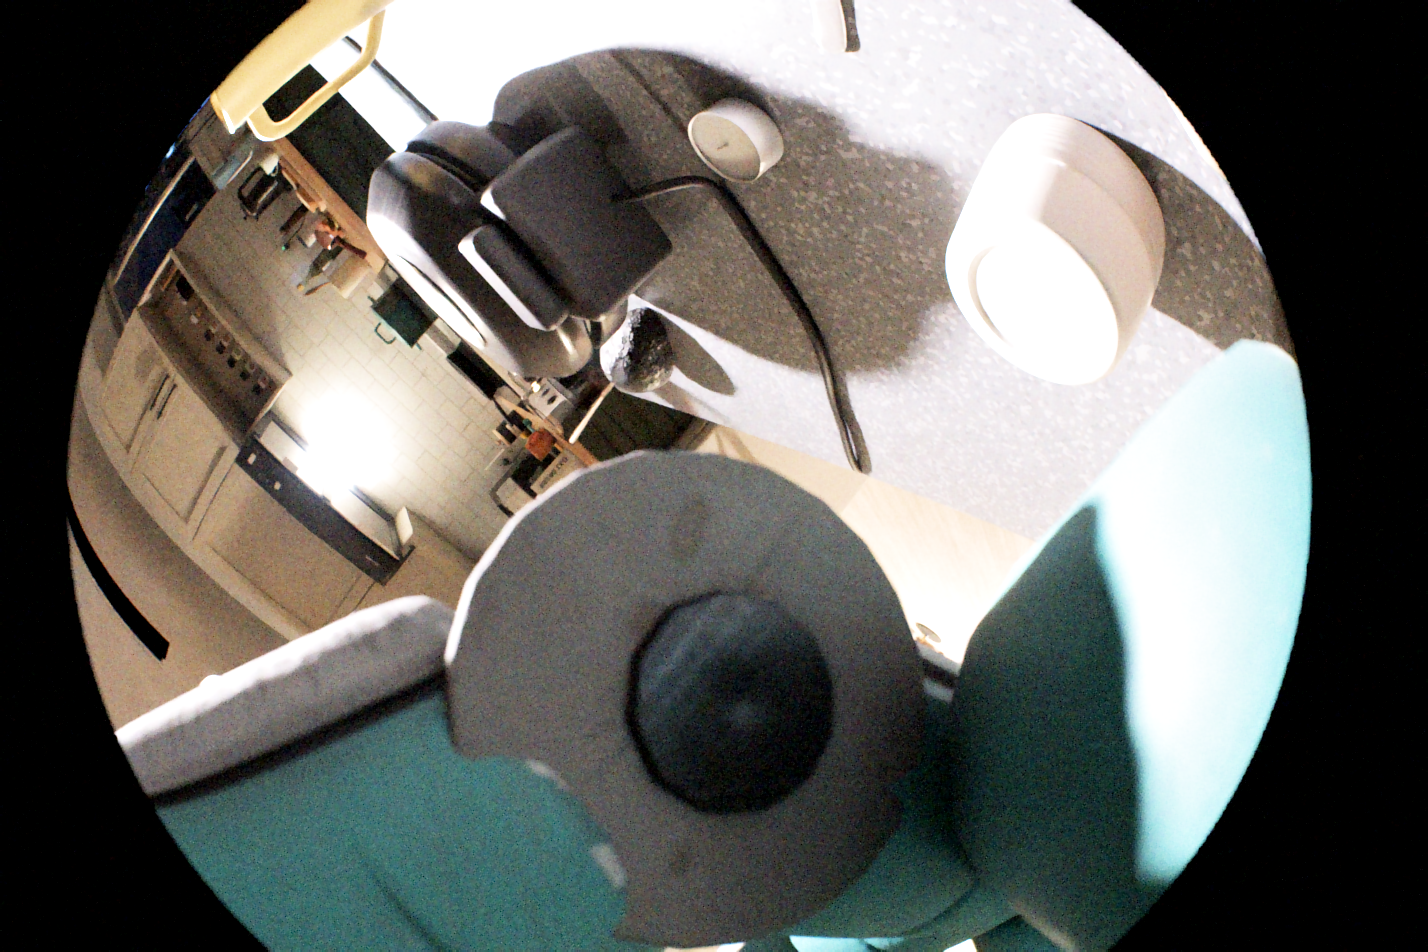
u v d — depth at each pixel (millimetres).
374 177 297
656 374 506
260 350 1706
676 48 190
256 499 1711
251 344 1629
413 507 2384
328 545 1919
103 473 1247
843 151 192
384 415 2206
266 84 146
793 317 332
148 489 1374
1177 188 86
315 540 1890
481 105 330
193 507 1543
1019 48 94
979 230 111
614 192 281
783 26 148
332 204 1336
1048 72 94
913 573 3622
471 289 305
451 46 268
